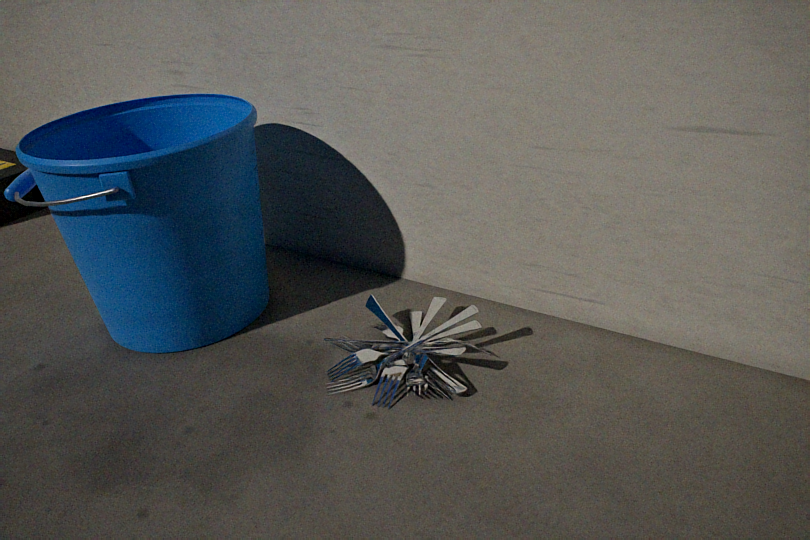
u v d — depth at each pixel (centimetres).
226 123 93.7
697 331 76.0
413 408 72.8
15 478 68.9
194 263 80.7
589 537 56.7
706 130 66.2
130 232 76.4
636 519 57.9
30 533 62.5
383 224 95.6
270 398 76.5
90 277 82.5
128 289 80.9
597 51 68.7
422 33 78.9
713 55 63.0
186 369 82.9
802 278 67.3
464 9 74.7
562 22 69.4
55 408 78.4
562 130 74.5
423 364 75.4
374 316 89.7
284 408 74.7
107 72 116.0
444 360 79.9
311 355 83.1
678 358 76.4
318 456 67.7
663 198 71.5
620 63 68.0
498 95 76.9
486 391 74.3
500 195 82.6
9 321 97.0
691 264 73.0
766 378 72.2
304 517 61.1
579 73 70.7
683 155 68.5
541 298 85.9
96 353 87.7
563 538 56.8
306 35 88.5
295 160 99.9
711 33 62.3
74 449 71.9
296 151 98.9
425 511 60.5
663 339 78.8
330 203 99.7
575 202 77.4
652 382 73.2
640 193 72.7
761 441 64.5
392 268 98.4
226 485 65.4
